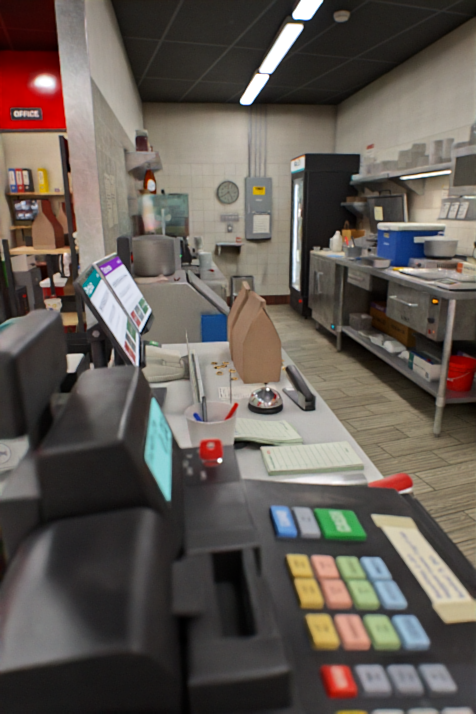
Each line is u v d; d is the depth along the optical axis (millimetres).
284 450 905
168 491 370
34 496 317
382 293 4753
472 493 2402
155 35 3836
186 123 6362
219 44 4068
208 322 2665
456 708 292
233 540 325
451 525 2161
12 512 317
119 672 221
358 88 5605
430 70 4133
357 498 519
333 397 3660
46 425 377
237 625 291
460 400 2928
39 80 4216
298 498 501
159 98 6010
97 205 2362
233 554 320
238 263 6998
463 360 3124
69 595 252
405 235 3761
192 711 232
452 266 3532
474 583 444
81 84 2197
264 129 6501
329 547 430
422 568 419
